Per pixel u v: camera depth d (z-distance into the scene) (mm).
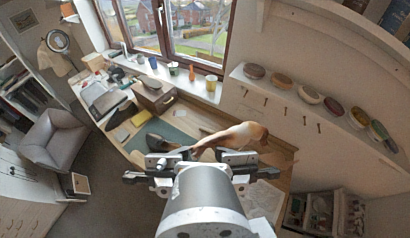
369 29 90
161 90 696
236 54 436
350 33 174
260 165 572
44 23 860
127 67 986
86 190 969
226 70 517
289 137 585
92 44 1155
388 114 208
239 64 418
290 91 333
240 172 111
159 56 991
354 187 503
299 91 311
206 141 171
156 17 685
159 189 87
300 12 218
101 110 687
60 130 998
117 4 731
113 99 762
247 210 436
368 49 164
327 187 679
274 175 107
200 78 864
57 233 590
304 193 951
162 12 640
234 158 117
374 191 401
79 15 802
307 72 333
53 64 1136
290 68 360
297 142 575
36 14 671
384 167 295
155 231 898
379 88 199
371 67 190
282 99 310
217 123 733
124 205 1010
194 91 760
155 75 871
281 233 812
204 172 77
